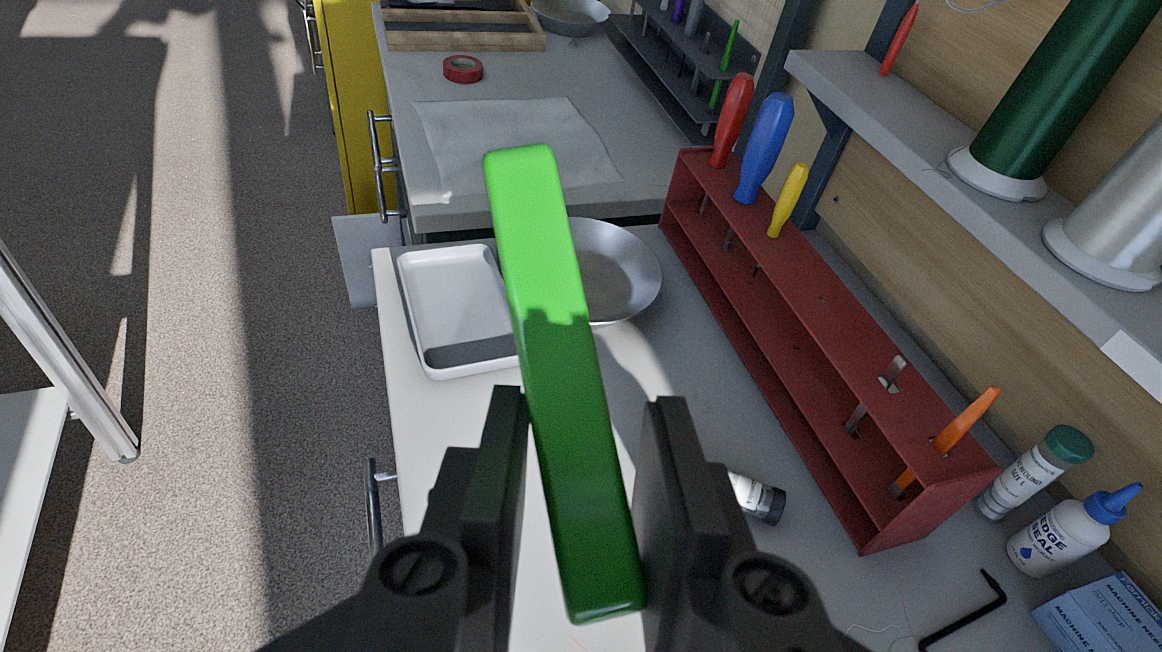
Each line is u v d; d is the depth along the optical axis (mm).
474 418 479
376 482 562
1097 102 417
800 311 473
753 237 533
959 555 452
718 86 789
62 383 1144
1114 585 407
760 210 564
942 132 484
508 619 89
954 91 516
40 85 2333
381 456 1442
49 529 1234
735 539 93
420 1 1083
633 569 100
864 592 423
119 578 1189
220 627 1153
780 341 531
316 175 2167
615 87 1010
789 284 494
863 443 465
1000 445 531
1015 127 402
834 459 452
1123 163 349
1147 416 412
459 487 99
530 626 379
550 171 116
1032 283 381
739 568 81
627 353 548
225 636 1144
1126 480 429
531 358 108
